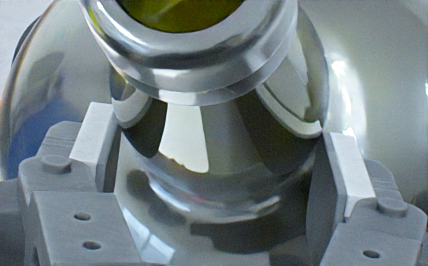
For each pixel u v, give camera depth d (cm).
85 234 14.8
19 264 17.9
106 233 14.9
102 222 15.3
